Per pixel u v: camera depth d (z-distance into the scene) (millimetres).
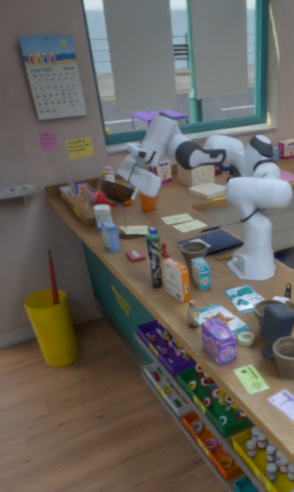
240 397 1342
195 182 2894
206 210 2729
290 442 1202
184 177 2930
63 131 2695
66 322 2825
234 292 1831
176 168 3140
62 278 3131
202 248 1991
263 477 1423
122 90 2905
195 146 1700
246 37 3157
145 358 2662
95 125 2771
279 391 1362
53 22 2419
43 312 2697
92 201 2694
